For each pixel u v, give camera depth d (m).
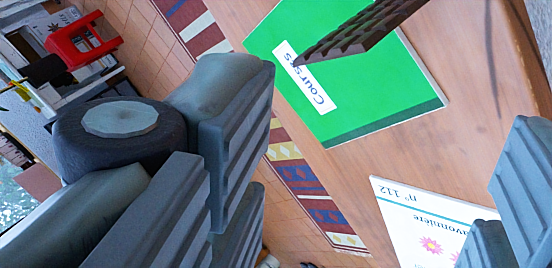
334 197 0.638
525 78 0.339
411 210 0.544
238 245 0.073
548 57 0.506
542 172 0.071
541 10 0.492
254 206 0.083
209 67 0.065
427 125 0.431
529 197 0.075
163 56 2.786
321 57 0.255
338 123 0.491
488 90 0.364
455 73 0.369
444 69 0.372
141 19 2.606
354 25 0.282
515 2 0.321
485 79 0.358
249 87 0.064
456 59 0.359
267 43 0.458
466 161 0.438
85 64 2.964
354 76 0.424
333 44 0.263
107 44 2.877
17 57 2.713
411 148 0.468
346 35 0.271
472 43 0.340
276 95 0.533
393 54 0.379
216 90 0.058
